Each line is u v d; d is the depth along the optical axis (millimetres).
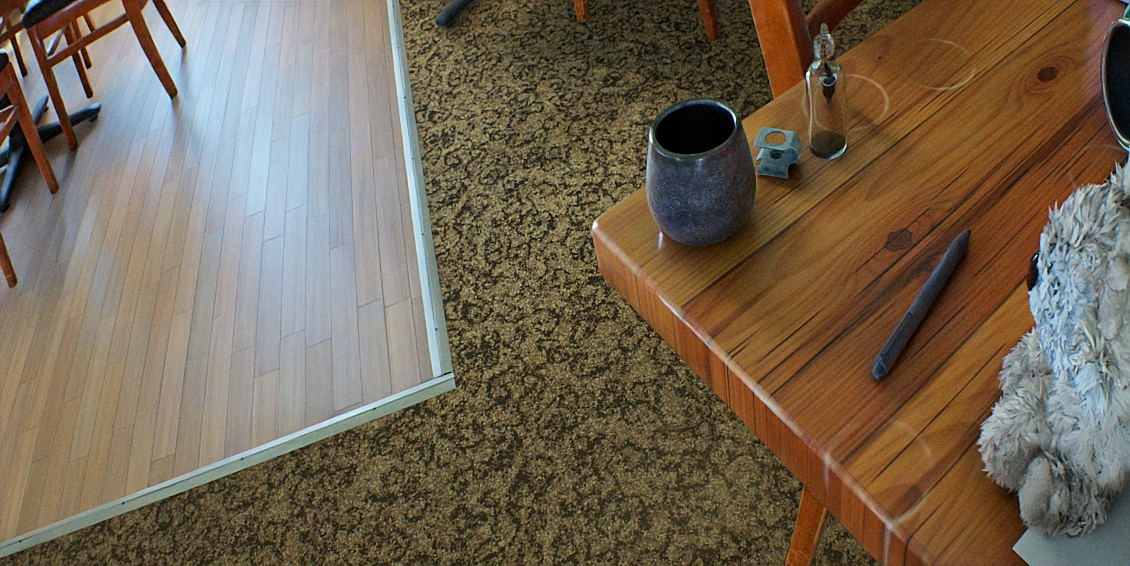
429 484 1663
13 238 2728
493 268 2041
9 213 2867
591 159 2242
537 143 2340
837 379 582
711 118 707
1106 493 450
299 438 1806
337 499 1681
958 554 476
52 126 3136
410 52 2857
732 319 639
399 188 2343
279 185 2496
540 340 1856
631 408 1685
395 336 1960
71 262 2511
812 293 639
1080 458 442
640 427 1651
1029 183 664
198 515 1720
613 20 2707
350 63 2911
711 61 2437
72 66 3693
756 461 1543
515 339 1873
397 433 1765
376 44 2961
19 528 1791
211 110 2945
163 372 2052
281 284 2179
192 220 2487
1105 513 444
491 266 2047
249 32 3328
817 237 676
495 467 1659
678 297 665
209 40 3390
